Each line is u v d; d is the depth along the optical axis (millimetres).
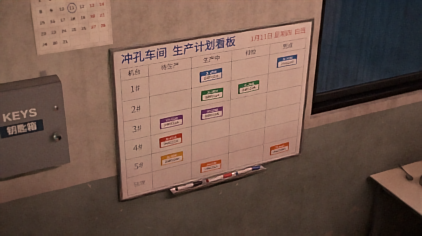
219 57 2675
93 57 2420
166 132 2720
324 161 3299
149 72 2548
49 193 2598
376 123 3358
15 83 2293
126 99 2554
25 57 2294
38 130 2344
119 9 2382
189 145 2811
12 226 2585
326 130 3202
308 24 2823
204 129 2811
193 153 2842
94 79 2463
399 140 3512
